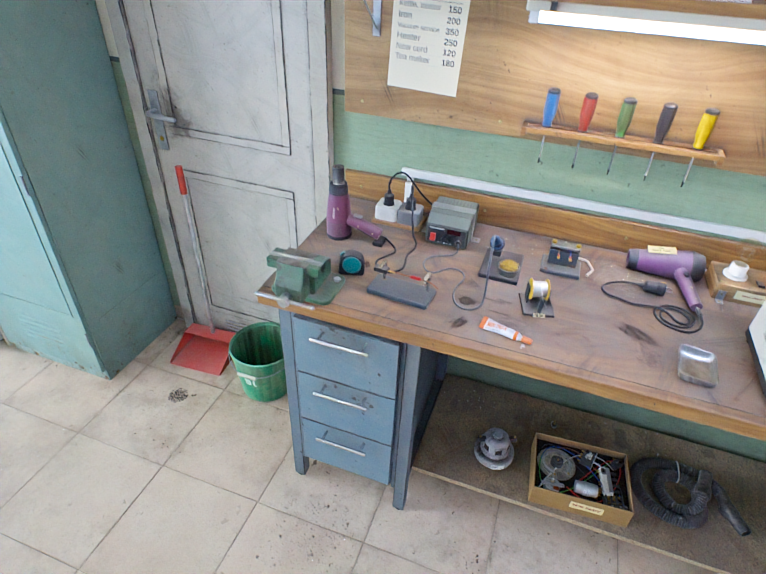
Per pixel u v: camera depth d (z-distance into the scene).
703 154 1.310
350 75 1.575
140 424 2.078
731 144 1.327
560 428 1.912
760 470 1.796
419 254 1.538
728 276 1.404
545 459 1.737
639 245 1.556
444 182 1.670
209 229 2.137
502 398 2.019
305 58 1.586
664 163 1.429
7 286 2.078
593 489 1.615
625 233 1.551
